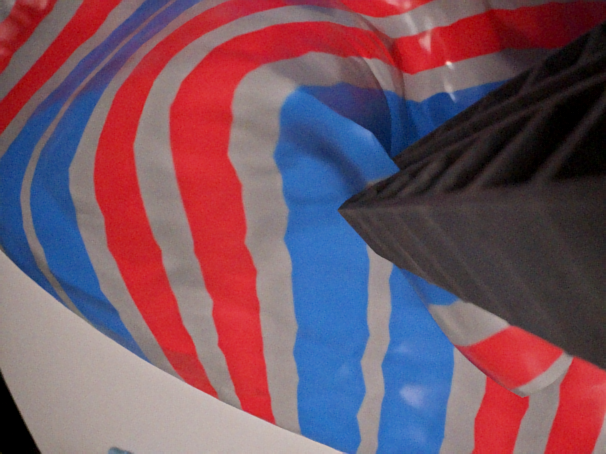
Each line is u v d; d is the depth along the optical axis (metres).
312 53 0.091
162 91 0.081
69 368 0.275
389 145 0.113
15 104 0.118
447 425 0.144
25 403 0.313
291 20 0.098
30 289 0.252
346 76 0.093
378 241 0.079
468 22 0.149
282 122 0.080
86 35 0.128
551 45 0.129
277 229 0.113
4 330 0.278
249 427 0.256
